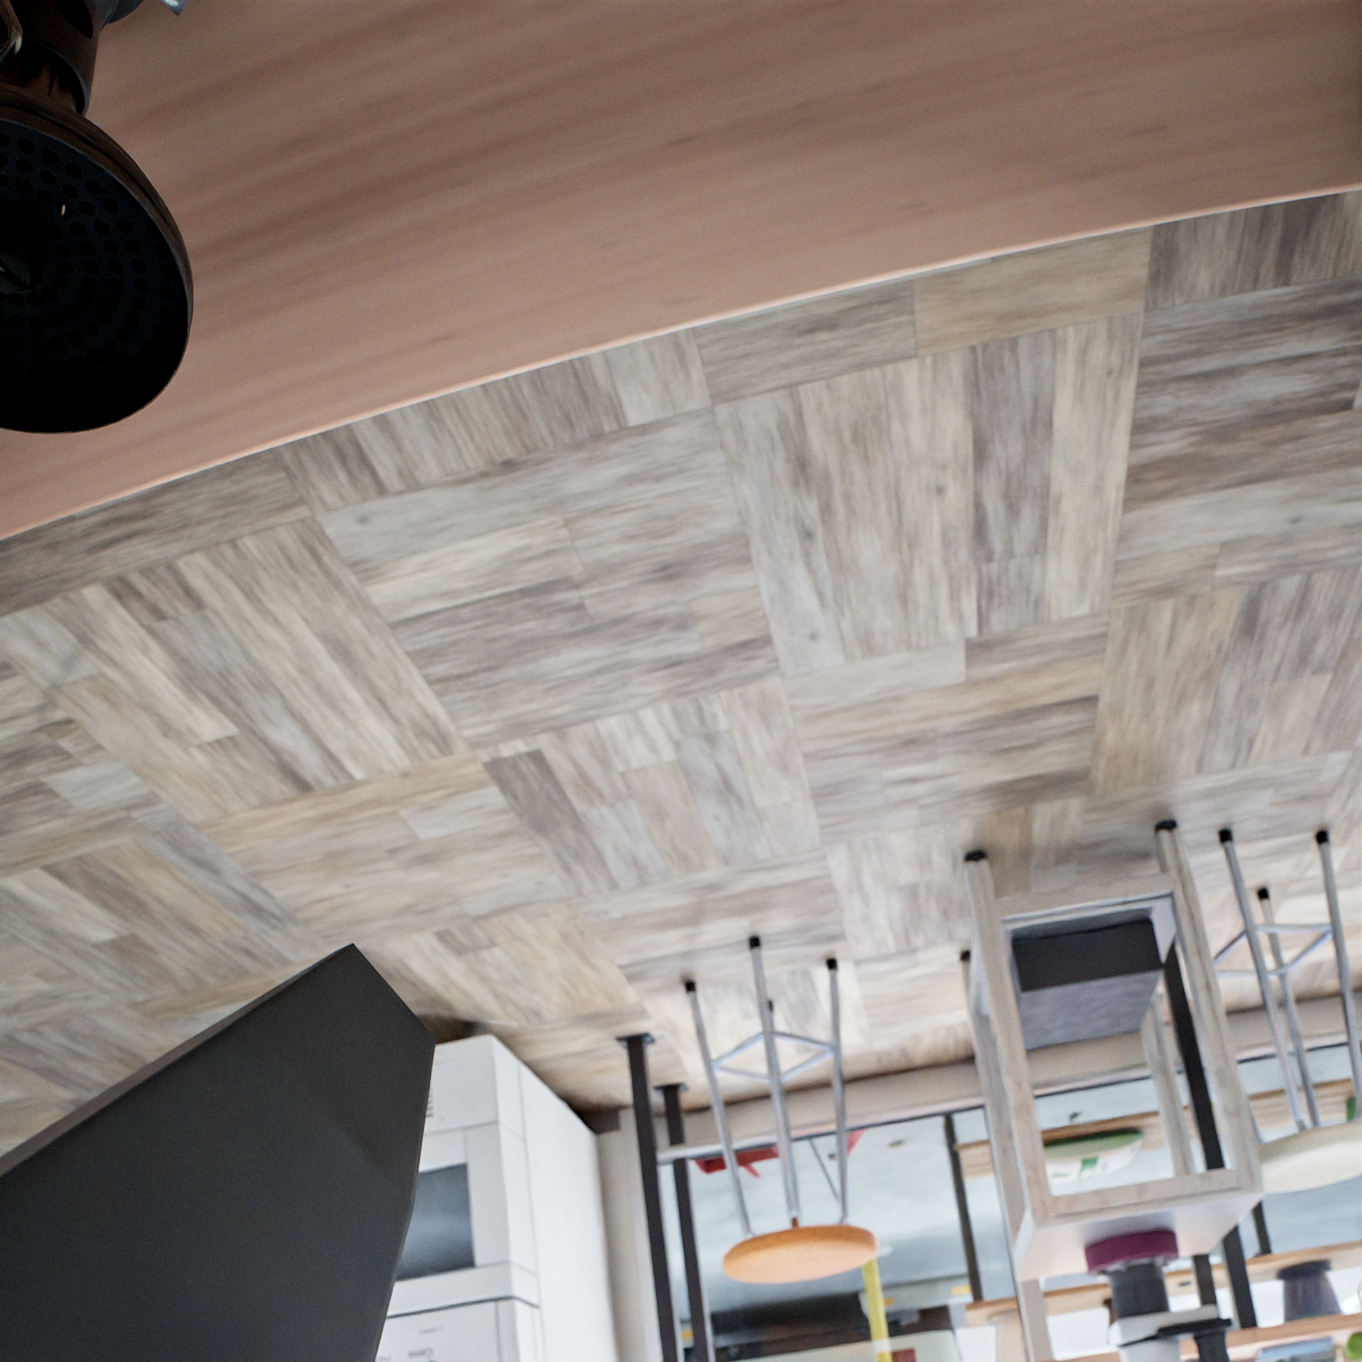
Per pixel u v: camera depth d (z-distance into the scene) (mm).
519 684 1615
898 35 197
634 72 199
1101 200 232
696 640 1580
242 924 2091
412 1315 2419
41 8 145
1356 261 1128
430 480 1274
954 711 1794
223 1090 74
